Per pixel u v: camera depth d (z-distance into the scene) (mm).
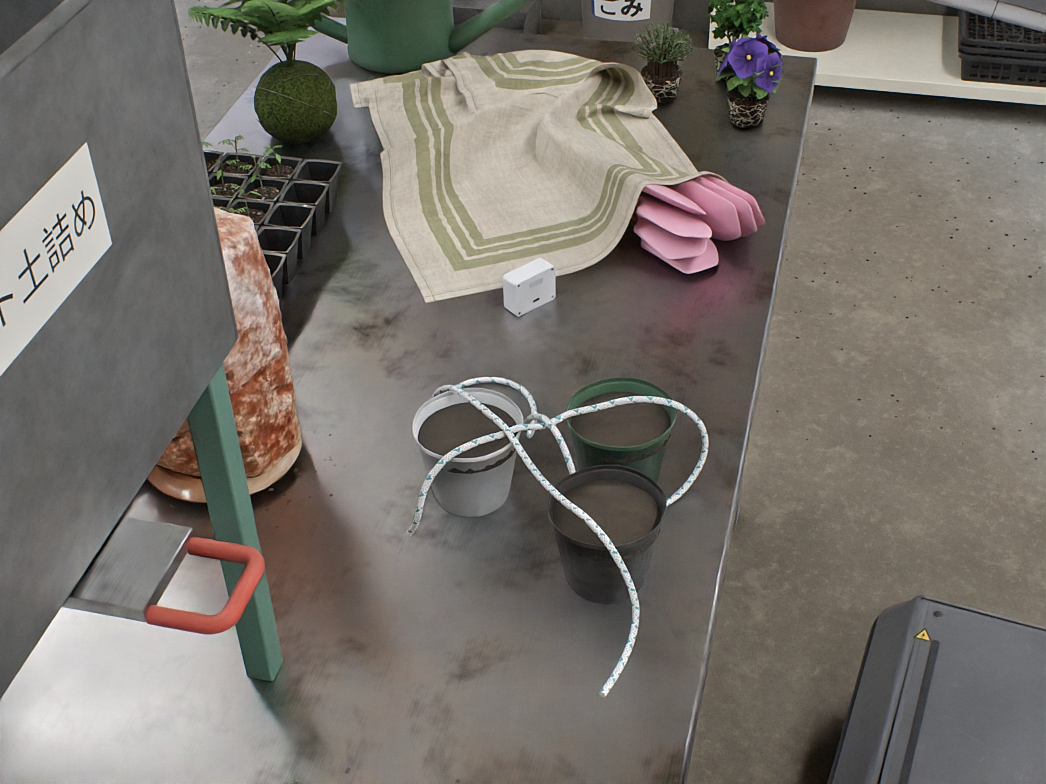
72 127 654
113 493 741
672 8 3435
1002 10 914
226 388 888
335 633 1079
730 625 2117
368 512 1181
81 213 671
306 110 1625
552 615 1088
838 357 2614
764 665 2056
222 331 849
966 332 2663
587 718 1011
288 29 1581
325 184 1509
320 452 1242
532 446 1241
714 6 1701
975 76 3252
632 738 996
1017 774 1593
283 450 1206
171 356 786
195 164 783
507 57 1791
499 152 1640
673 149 1635
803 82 1758
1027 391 2524
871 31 3449
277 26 1583
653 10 3369
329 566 1134
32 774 986
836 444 2427
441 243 1493
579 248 1479
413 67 1793
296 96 1617
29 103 617
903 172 3120
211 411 877
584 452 1145
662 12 3392
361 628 1082
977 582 2171
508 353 1345
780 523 2282
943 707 1668
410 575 1124
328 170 1551
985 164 3139
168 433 795
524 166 1614
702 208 1459
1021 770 1597
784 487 2347
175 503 1196
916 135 3247
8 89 601
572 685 1034
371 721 1014
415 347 1357
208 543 744
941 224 2954
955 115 3316
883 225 2956
